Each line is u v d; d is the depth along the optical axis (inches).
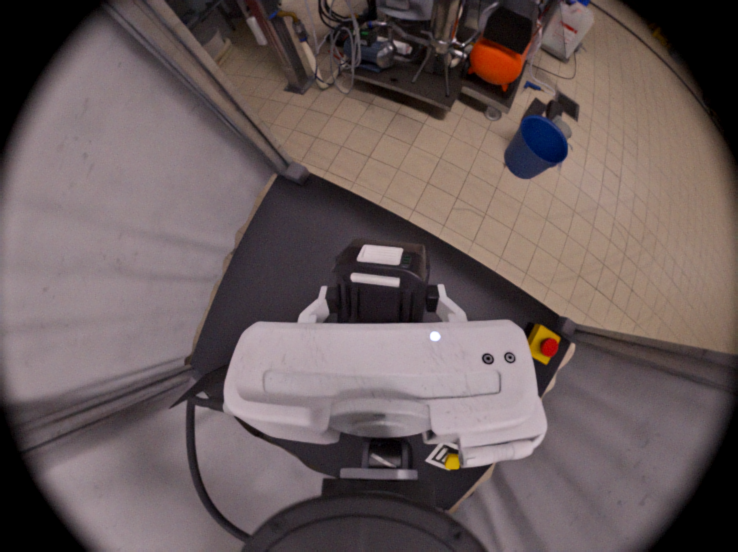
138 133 8.07
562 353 19.03
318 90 52.08
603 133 44.92
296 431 4.66
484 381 5.03
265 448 20.35
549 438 15.29
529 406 4.34
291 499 16.06
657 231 42.83
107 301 10.53
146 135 8.60
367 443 15.89
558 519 9.34
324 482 3.76
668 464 4.93
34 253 4.92
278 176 21.65
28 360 5.19
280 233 21.50
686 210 40.69
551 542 8.11
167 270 14.94
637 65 41.49
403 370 5.36
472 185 48.57
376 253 7.55
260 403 4.53
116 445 10.05
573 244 46.16
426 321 20.28
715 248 37.91
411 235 20.50
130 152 8.26
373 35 34.71
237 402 4.57
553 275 46.62
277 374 5.53
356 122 51.01
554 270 46.61
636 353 10.19
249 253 21.75
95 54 3.50
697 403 5.10
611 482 7.78
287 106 52.69
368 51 37.93
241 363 5.48
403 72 42.36
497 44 27.75
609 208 45.01
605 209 45.16
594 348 15.26
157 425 14.56
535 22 21.01
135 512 7.05
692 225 40.27
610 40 42.75
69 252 6.99
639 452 7.22
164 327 17.23
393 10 32.58
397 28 31.43
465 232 48.60
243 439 20.21
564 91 46.10
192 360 22.24
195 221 16.12
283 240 21.46
